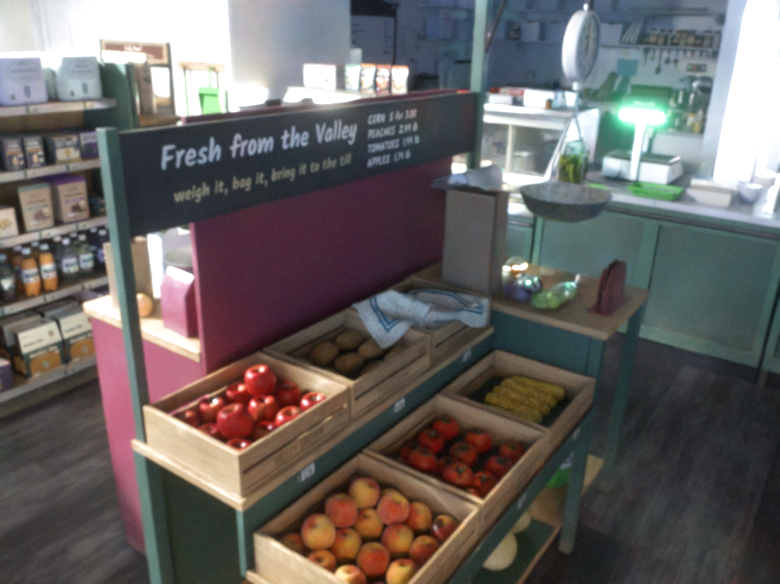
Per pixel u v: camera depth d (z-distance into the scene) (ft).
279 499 4.870
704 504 8.593
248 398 5.459
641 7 28.078
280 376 5.778
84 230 11.758
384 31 26.203
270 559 4.588
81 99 10.183
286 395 5.442
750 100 22.181
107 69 10.527
